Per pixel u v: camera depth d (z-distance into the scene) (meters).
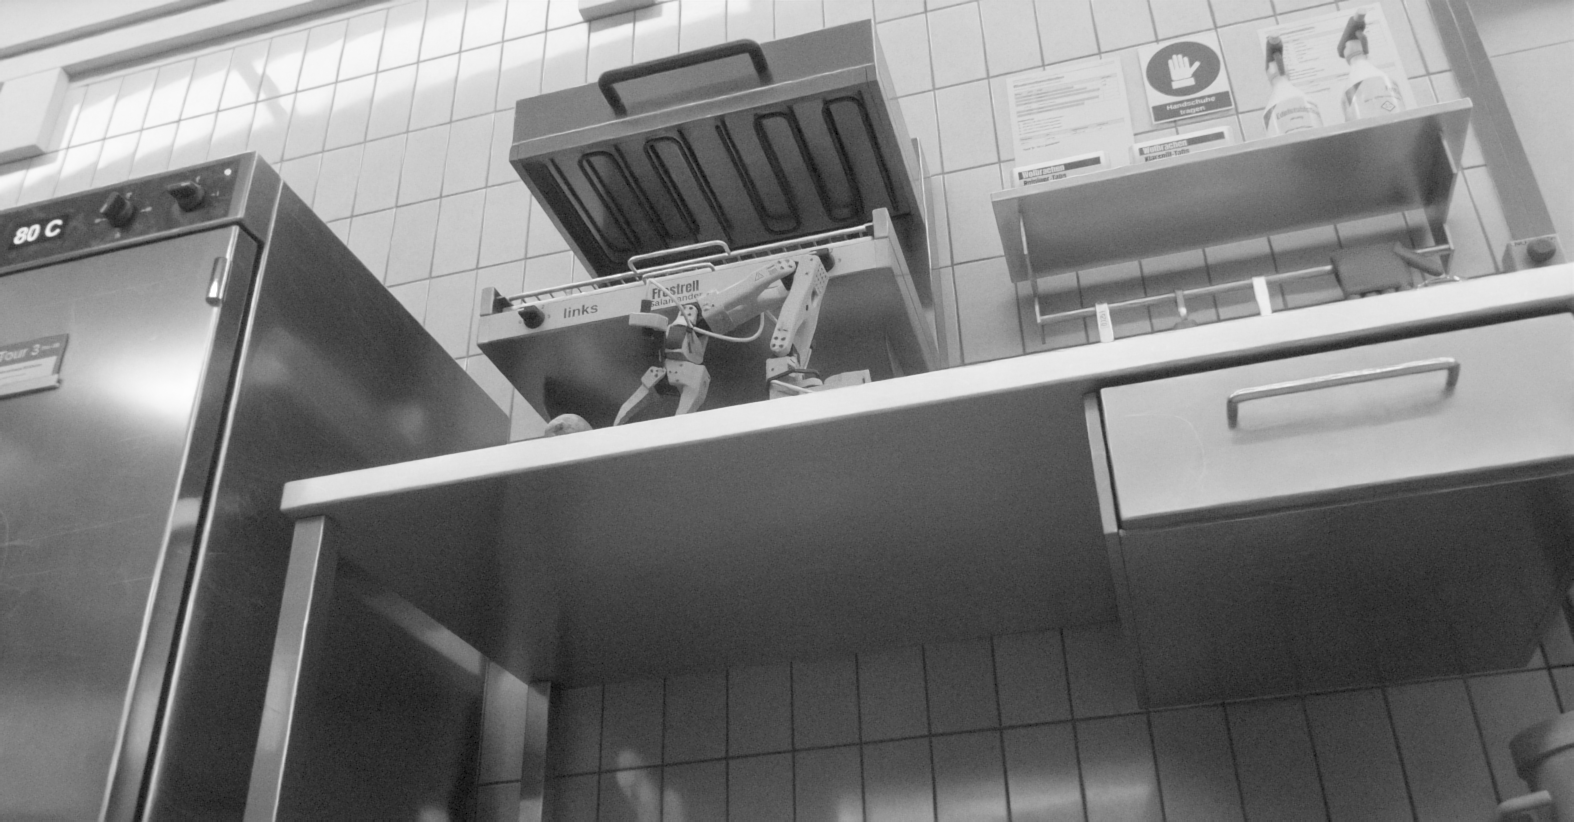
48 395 1.615
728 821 1.982
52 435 1.580
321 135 2.980
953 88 2.538
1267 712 1.844
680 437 1.462
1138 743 1.872
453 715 1.984
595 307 1.861
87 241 1.733
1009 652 1.985
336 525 1.592
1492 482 1.238
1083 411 1.419
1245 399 1.276
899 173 2.143
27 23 3.414
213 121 3.110
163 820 1.381
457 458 1.532
